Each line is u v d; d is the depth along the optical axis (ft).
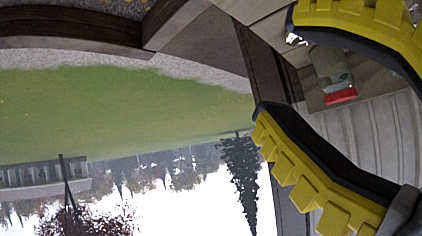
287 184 0.210
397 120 0.960
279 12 0.699
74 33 2.546
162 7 3.082
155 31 3.253
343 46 0.171
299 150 0.193
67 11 2.402
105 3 2.831
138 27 3.729
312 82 1.418
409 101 0.853
